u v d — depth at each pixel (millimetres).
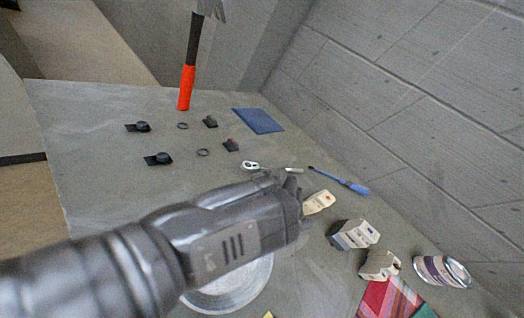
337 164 634
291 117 795
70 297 51
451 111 440
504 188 422
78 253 64
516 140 386
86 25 2106
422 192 542
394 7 447
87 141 319
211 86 912
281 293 272
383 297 336
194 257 83
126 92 452
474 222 481
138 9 1581
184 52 1268
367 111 571
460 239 515
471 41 383
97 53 1796
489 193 442
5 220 721
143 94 474
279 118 709
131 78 1730
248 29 619
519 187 405
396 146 548
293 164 525
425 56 439
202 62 1149
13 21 1620
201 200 103
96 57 1742
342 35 548
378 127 565
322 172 538
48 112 328
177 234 85
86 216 243
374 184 636
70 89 386
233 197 108
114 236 75
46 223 764
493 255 477
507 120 385
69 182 263
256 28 594
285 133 640
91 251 66
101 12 2542
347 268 350
